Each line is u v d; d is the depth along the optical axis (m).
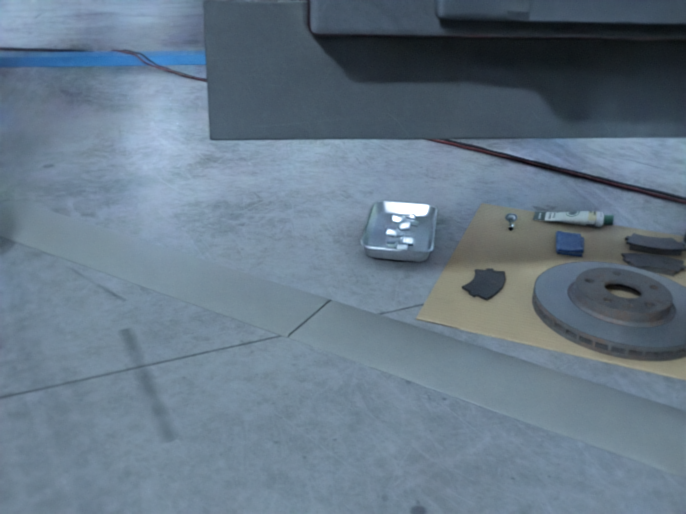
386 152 1.936
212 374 0.990
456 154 1.938
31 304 1.147
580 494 0.804
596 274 1.196
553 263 1.334
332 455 0.849
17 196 1.565
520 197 1.655
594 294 1.132
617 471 0.840
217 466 0.827
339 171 1.782
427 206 1.488
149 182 1.670
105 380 0.970
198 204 1.555
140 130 2.054
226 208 1.539
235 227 1.449
